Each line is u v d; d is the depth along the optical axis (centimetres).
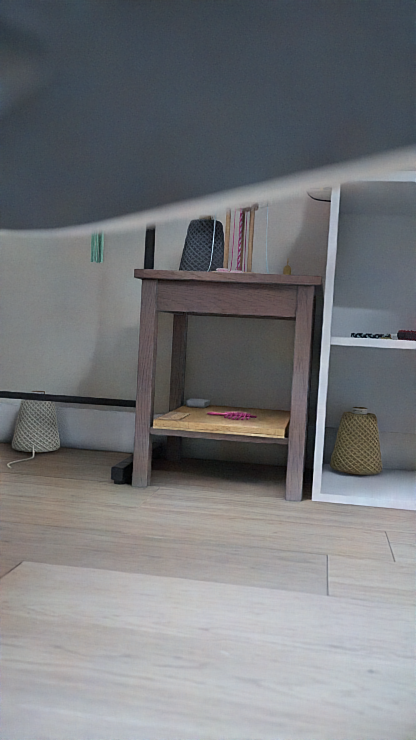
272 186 25.6
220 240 182.2
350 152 19.9
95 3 11.6
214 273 154.4
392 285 189.4
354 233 190.5
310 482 177.0
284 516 142.2
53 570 104.2
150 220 35.2
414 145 18.9
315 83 14.7
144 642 82.0
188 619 89.1
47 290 207.4
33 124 18.9
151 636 83.7
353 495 156.7
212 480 172.9
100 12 12.0
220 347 199.5
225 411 183.5
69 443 207.1
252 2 11.3
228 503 150.5
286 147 19.8
